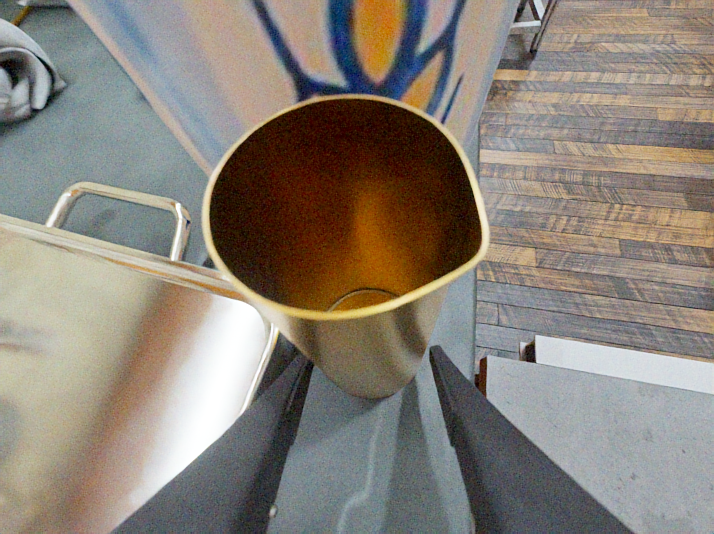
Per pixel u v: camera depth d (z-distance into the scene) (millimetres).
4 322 186
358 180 80
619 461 267
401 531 132
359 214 96
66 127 271
